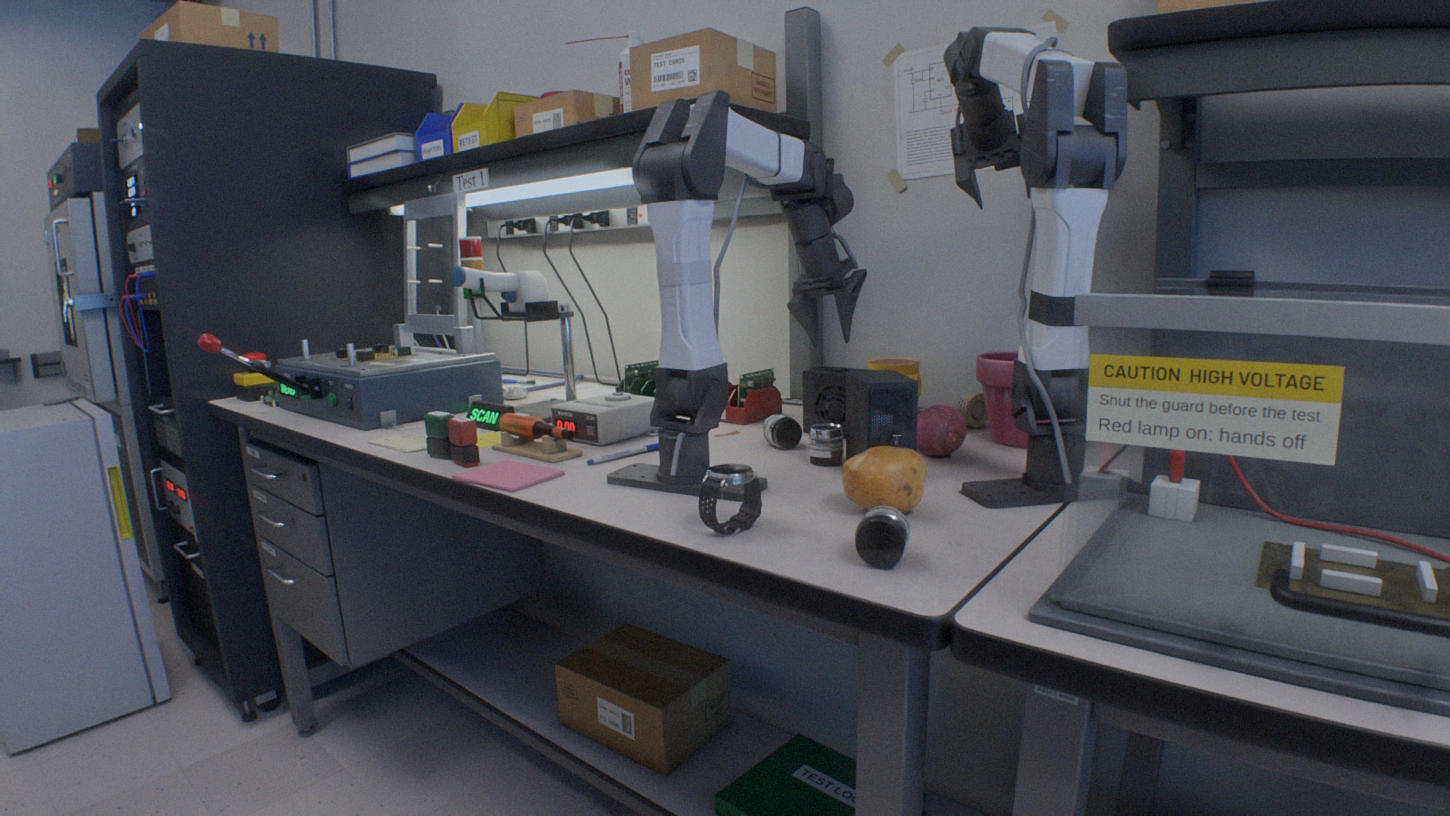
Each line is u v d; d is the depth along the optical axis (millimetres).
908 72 1261
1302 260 950
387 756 1790
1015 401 854
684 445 886
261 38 1849
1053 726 568
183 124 1620
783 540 733
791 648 1653
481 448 1152
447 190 1587
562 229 1747
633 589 1967
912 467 769
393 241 2068
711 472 739
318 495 1448
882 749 677
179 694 2035
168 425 1941
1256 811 1086
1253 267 991
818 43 1336
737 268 1568
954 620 562
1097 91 743
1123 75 727
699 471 899
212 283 1717
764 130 943
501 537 1796
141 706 1924
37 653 1712
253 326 1804
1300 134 923
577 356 1950
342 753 1797
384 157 1738
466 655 1900
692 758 1476
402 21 2228
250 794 1625
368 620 1551
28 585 1692
